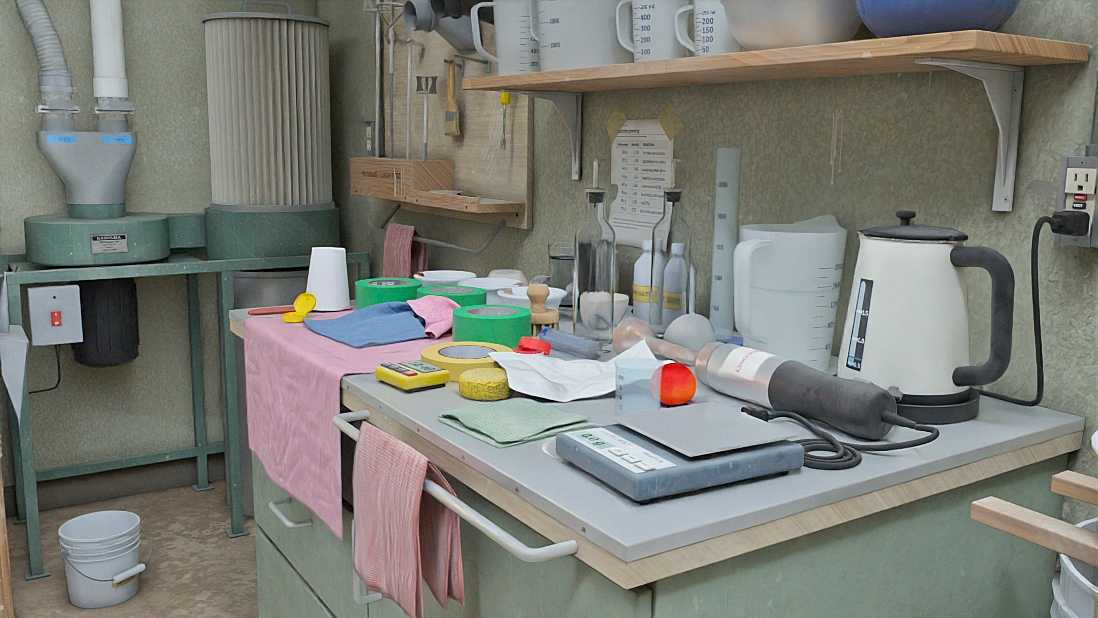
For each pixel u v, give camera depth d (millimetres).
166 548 2734
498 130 2227
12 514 2944
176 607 2392
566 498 857
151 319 3090
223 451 3218
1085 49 1092
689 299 1617
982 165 1226
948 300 1099
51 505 3002
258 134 2776
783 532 862
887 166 1349
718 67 1295
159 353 3119
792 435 923
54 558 2656
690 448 877
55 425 2978
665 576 789
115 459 3038
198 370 3133
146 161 3011
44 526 2873
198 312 3105
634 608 802
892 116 1335
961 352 1114
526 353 1374
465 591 1074
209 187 3129
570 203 2031
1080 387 1141
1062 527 839
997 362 1058
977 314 1249
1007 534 1105
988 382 1076
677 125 1720
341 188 3163
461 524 1068
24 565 2609
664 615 816
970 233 1248
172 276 3106
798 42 1253
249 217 2786
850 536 942
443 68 2437
